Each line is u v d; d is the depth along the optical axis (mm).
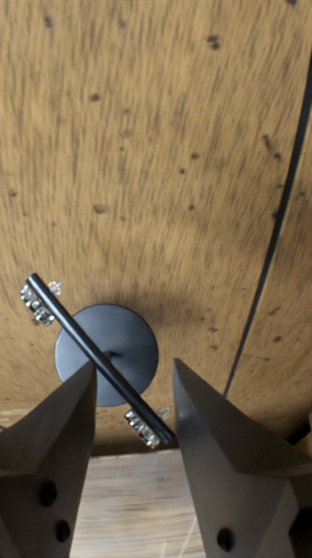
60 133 133
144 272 205
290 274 222
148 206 168
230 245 195
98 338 200
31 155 139
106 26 103
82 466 99
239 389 376
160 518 378
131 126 135
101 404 195
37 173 146
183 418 105
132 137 139
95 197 160
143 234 182
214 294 230
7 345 254
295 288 235
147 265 201
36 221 167
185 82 122
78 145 139
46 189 154
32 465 69
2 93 116
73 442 91
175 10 101
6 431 79
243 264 209
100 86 120
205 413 90
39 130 131
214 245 194
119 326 202
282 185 165
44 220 167
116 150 143
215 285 223
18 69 110
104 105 127
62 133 134
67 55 109
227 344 287
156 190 161
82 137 136
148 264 200
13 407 356
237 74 121
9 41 102
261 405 437
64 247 183
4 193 152
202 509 89
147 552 356
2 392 322
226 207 173
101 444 505
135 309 234
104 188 157
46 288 115
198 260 202
